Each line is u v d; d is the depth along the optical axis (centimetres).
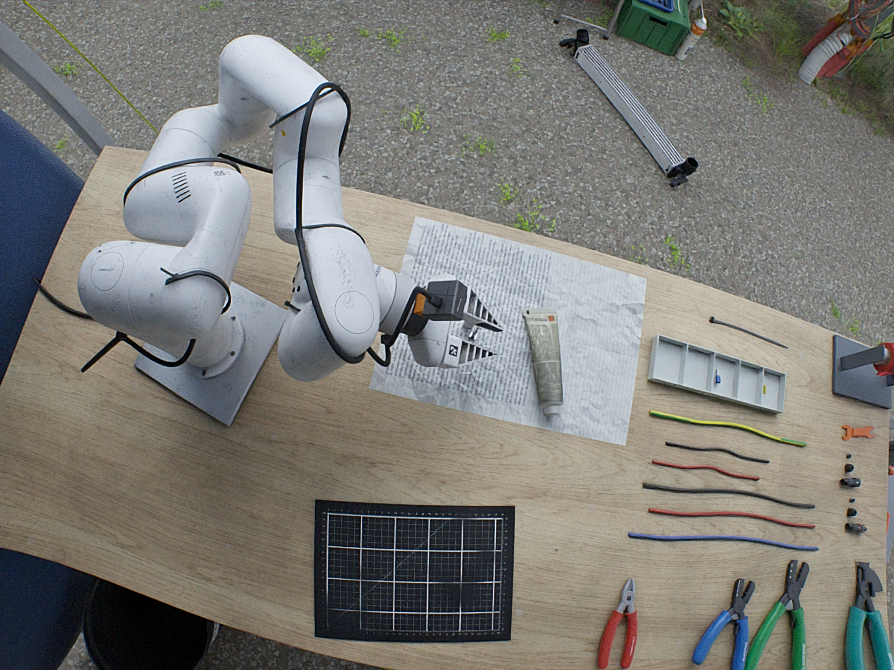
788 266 188.1
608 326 82.8
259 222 79.4
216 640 127.2
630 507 75.8
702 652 68.4
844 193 207.2
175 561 64.5
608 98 194.1
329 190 56.1
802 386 85.6
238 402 71.1
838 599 75.8
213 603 63.8
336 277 47.6
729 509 77.7
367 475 72.2
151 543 64.5
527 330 80.7
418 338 62.6
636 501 76.2
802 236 193.9
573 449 77.0
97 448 66.6
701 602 73.0
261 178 81.4
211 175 48.3
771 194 196.7
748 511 78.0
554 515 74.1
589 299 83.5
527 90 190.4
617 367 81.2
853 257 197.2
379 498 71.6
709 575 74.4
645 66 204.6
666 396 81.2
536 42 198.7
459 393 76.9
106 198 76.8
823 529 79.0
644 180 186.8
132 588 62.1
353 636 65.5
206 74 175.1
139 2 181.7
